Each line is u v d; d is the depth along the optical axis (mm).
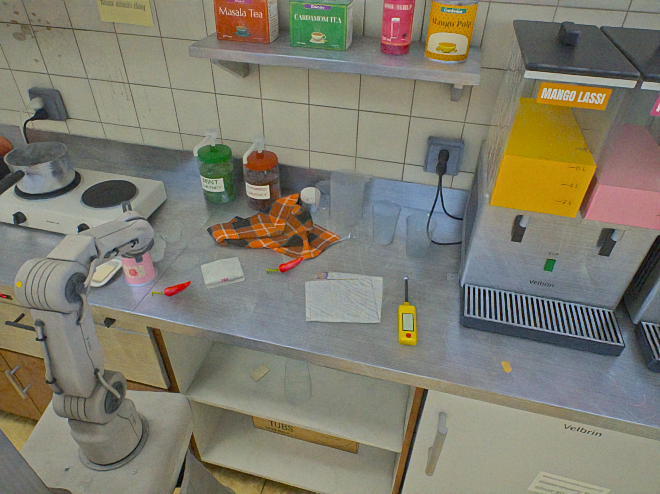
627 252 968
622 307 1117
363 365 972
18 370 1478
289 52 1049
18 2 1368
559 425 974
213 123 1452
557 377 950
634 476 1015
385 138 1337
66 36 1396
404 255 1260
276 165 1481
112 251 746
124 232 789
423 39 1152
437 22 976
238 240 1282
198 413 1500
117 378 774
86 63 1436
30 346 1359
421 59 1028
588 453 1007
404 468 1410
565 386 933
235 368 1451
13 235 1292
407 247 1288
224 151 1376
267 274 1185
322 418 1320
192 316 1063
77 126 1596
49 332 658
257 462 1575
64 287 629
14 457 525
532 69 746
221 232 1284
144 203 1329
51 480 804
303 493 1610
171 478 885
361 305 1097
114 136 1582
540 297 1086
